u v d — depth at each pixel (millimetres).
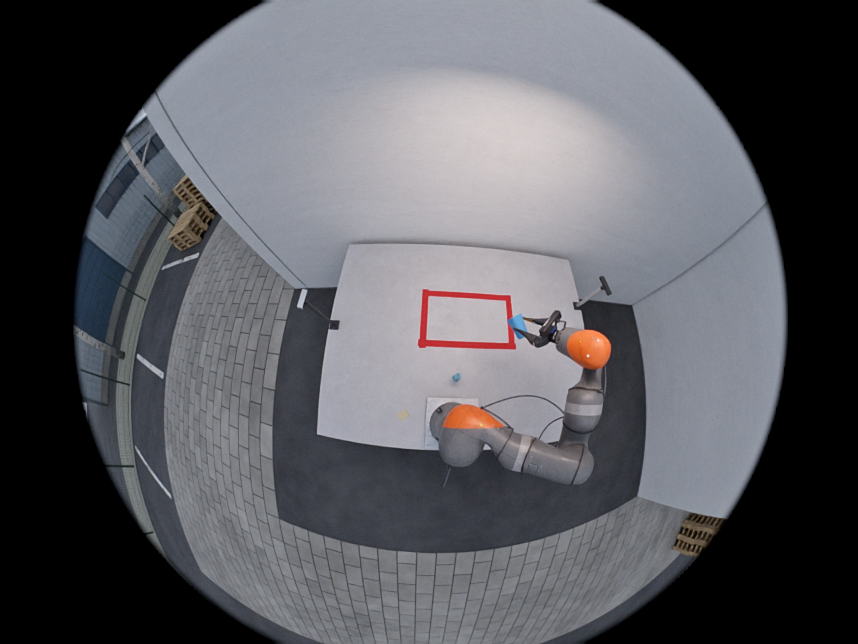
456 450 606
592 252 1349
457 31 246
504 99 507
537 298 1293
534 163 785
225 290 2190
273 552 1005
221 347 1903
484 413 673
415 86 486
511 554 1183
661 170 492
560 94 411
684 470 710
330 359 1151
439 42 297
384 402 1078
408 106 575
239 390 1742
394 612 788
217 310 2081
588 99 378
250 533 1056
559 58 257
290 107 471
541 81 384
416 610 825
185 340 1902
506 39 248
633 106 289
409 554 1225
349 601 820
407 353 1171
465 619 715
